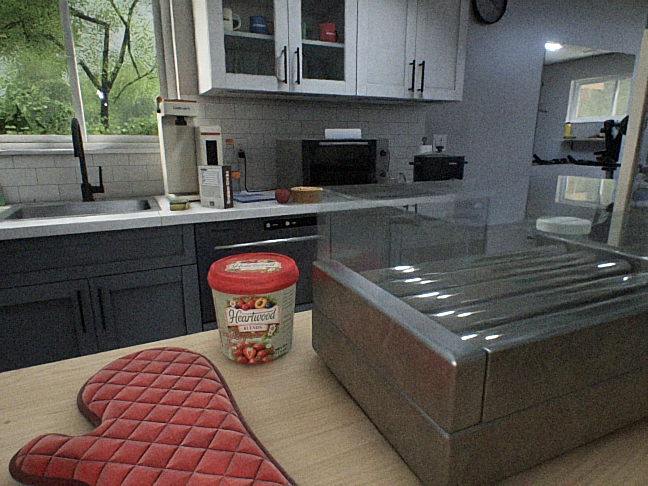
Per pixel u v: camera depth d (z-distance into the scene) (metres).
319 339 0.477
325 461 0.344
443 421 0.274
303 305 1.871
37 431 0.381
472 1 2.645
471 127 2.890
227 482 0.290
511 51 2.905
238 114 2.139
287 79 1.893
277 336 0.497
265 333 0.486
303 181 1.918
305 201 1.765
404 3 2.088
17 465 0.318
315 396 0.432
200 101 2.042
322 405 0.417
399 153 2.651
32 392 0.440
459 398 0.267
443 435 0.276
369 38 2.042
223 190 1.604
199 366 0.439
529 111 3.117
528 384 0.294
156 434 0.337
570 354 0.306
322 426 0.386
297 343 0.545
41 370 0.482
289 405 0.417
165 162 1.840
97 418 0.372
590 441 0.366
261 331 0.483
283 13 1.820
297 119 2.290
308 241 1.811
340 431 0.379
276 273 0.475
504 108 2.994
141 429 0.343
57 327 1.441
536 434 0.312
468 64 2.758
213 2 1.685
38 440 0.331
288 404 0.419
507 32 2.850
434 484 0.291
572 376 0.314
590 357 0.318
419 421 0.300
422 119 2.675
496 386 0.280
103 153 1.902
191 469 0.301
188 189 1.912
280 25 1.826
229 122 2.128
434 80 2.274
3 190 1.763
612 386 0.341
